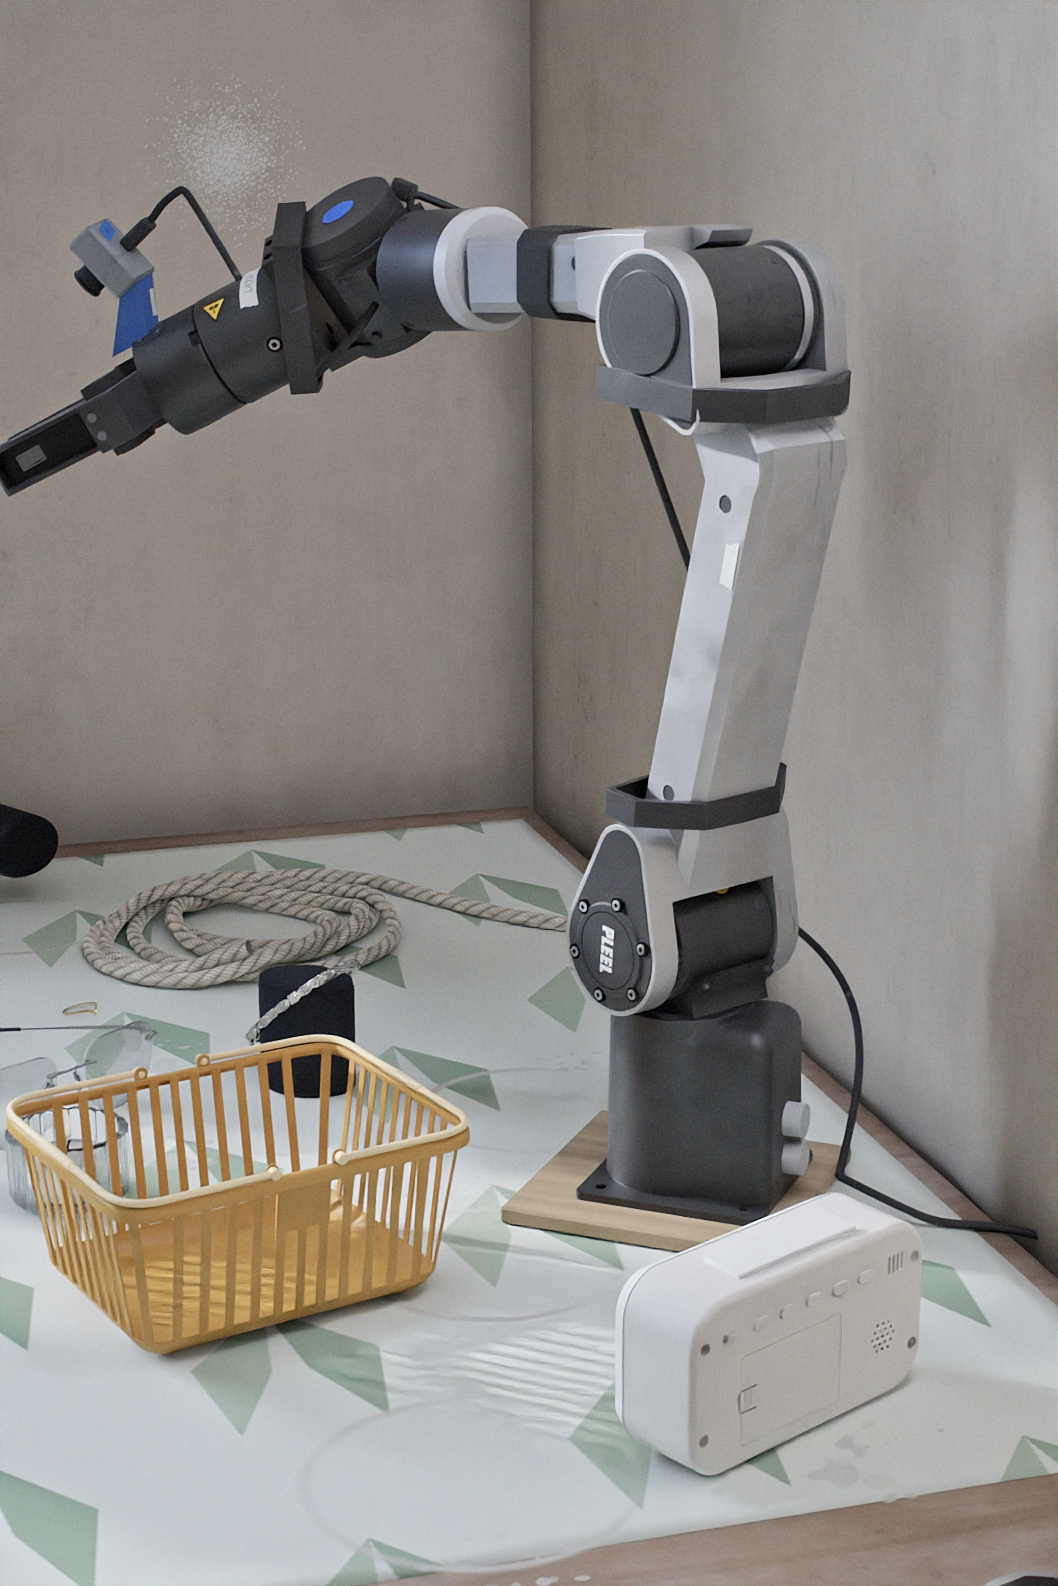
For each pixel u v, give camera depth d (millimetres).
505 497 1954
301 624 1935
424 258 1306
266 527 1910
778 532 1176
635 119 1683
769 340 1180
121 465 1871
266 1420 1106
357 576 1938
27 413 1845
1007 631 1252
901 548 1356
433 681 1973
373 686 1961
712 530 1187
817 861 1495
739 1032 1263
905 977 1393
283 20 1827
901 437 1346
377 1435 1093
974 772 1297
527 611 1980
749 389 1154
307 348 1374
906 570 1353
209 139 1833
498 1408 1114
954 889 1329
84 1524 1029
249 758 1949
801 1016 1536
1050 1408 1112
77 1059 1500
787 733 1522
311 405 1898
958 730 1310
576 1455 1077
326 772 1968
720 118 1545
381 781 1981
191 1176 1344
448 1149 1183
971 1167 1335
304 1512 1037
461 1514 1035
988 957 1298
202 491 1891
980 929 1304
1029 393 1212
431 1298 1212
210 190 1841
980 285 1250
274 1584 988
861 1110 1423
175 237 1843
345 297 1357
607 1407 1115
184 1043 1523
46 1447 1085
